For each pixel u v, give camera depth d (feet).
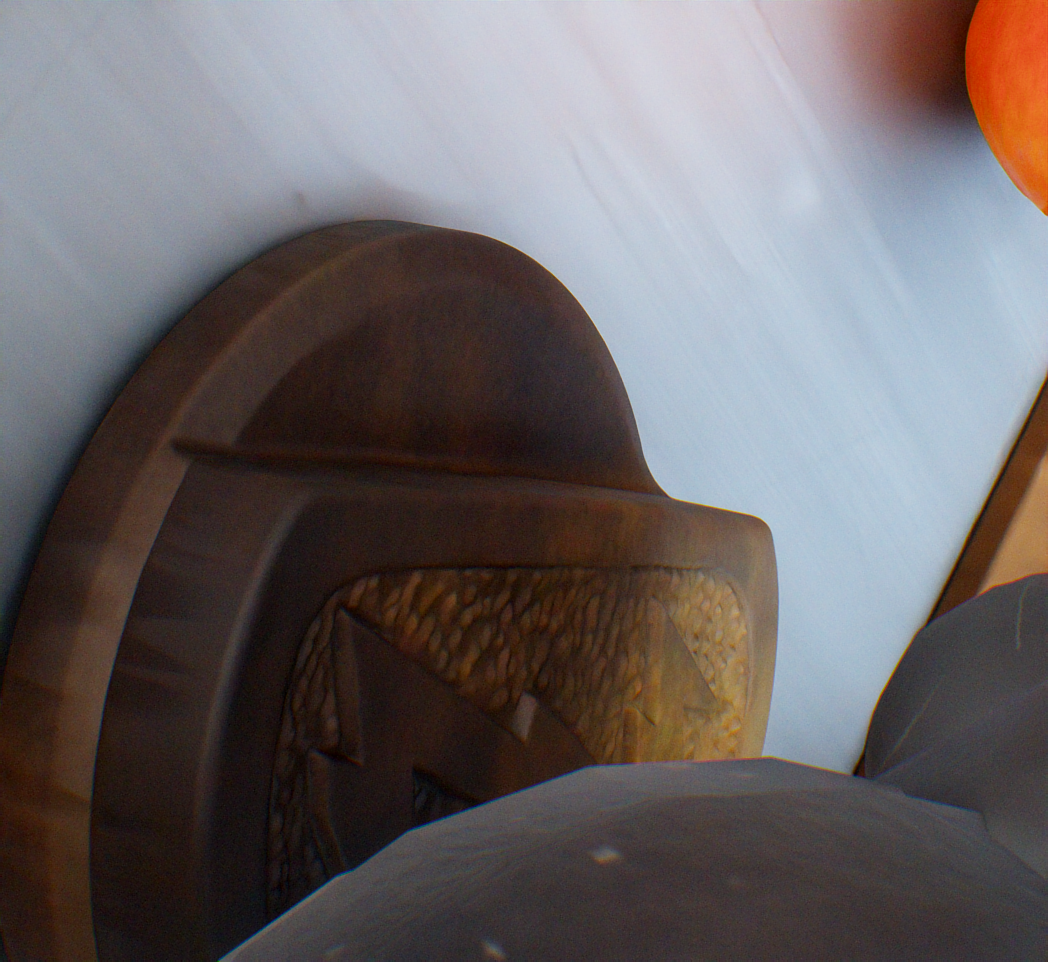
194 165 0.490
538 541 0.492
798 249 0.656
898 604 0.713
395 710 0.466
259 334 0.480
